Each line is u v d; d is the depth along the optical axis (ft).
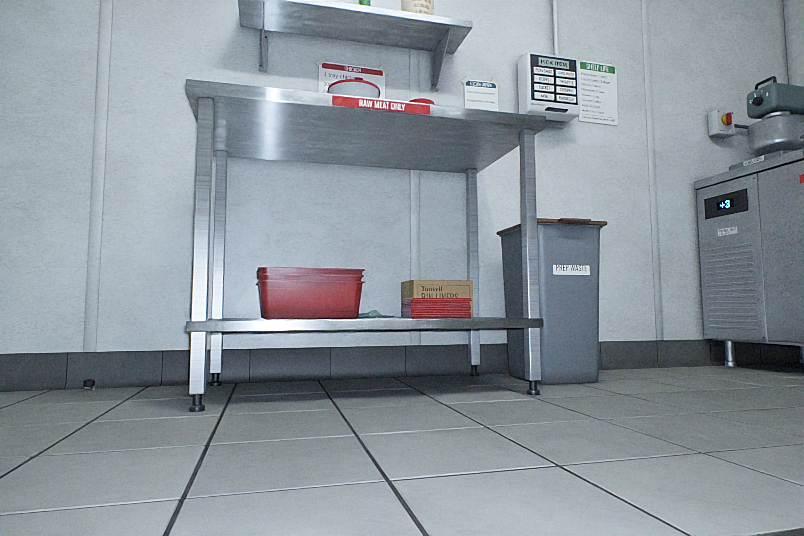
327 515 2.148
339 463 2.883
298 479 2.612
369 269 6.763
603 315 7.604
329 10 6.229
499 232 6.864
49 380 5.727
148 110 6.233
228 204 6.378
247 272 6.368
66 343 5.803
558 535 1.950
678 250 8.045
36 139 5.899
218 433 3.602
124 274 6.014
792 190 6.654
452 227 7.112
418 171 7.043
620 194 7.859
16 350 5.674
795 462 2.876
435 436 3.497
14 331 5.685
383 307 6.768
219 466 2.837
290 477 2.644
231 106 4.828
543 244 5.985
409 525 2.046
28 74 5.934
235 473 2.714
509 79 7.536
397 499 2.328
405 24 6.537
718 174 7.749
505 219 7.329
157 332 6.051
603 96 7.911
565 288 6.023
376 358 6.684
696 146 8.307
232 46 6.554
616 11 8.129
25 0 5.992
